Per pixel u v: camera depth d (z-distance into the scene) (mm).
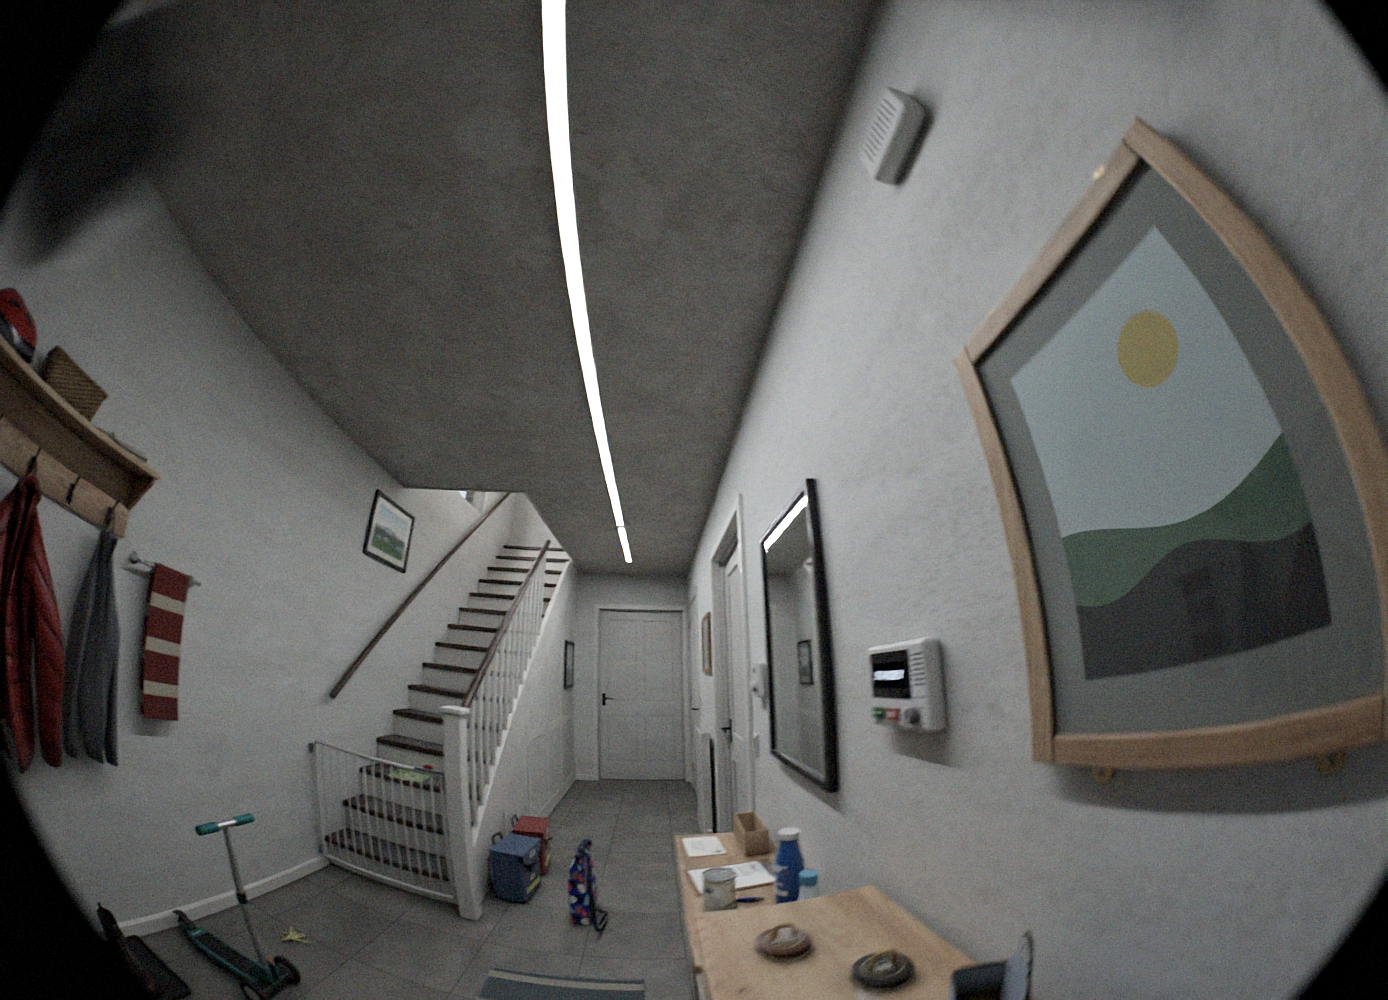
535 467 2506
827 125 825
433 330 1388
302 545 1581
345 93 509
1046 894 226
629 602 5153
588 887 1412
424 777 1891
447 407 1863
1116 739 212
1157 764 166
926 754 503
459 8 435
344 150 656
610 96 737
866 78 638
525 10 490
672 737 4640
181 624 687
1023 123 305
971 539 478
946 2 333
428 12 415
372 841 1351
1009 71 291
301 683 1415
